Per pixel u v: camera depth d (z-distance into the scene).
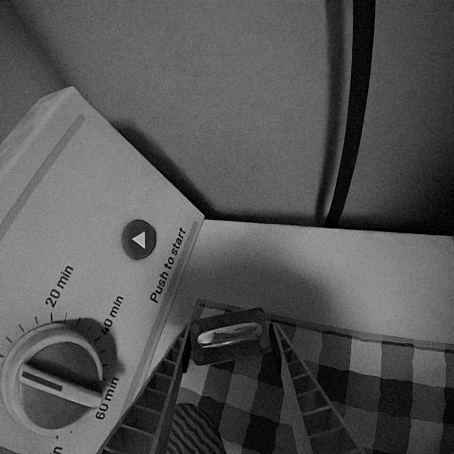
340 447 0.090
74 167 0.219
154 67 0.316
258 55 0.269
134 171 0.262
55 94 0.228
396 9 0.197
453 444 0.143
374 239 0.241
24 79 0.322
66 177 0.213
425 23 0.196
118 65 0.328
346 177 0.273
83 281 0.214
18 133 0.209
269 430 0.190
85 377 0.184
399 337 0.193
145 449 0.088
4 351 0.166
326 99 0.283
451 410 0.155
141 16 0.270
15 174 0.185
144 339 0.247
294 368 0.125
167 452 0.201
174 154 0.430
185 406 0.216
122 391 0.224
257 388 0.208
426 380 0.171
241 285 0.263
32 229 0.190
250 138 0.357
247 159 0.389
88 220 0.223
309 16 0.226
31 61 0.327
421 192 0.332
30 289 0.184
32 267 0.187
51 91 0.358
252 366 0.219
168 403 0.101
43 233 0.196
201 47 0.280
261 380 0.211
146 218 0.265
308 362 0.207
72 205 0.215
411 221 0.378
